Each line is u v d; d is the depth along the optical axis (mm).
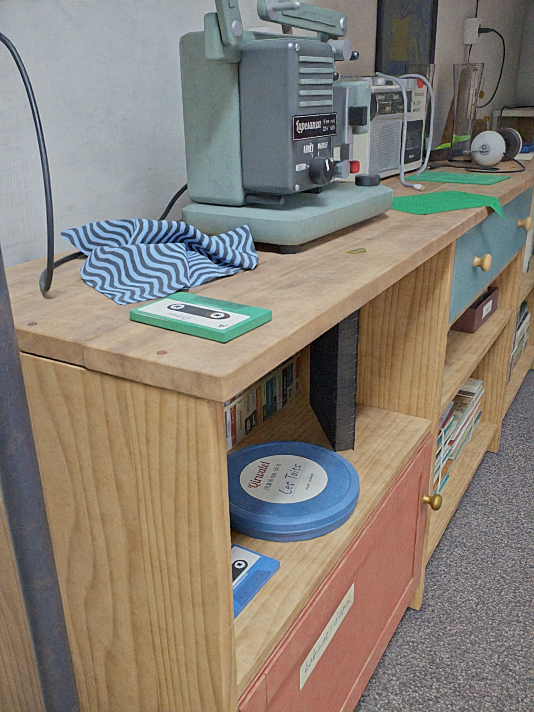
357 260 717
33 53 715
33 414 562
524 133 2895
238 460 900
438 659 1105
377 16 1468
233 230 754
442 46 1902
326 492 825
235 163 750
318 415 1058
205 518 495
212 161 765
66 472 566
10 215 727
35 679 729
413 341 1030
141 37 852
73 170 793
